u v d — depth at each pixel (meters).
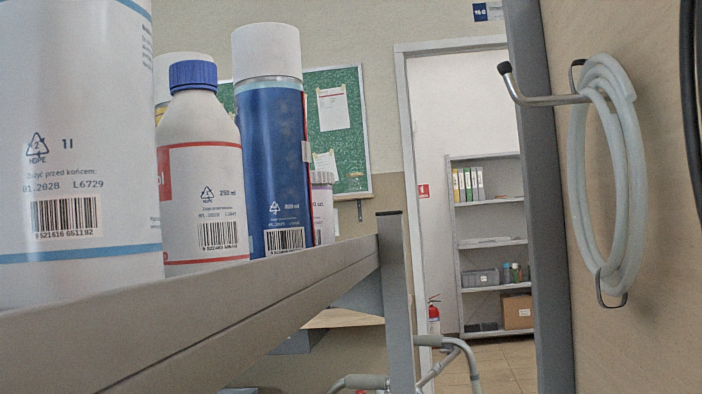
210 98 0.388
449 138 5.704
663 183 0.262
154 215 0.304
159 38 3.003
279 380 2.874
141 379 0.127
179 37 2.989
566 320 0.487
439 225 5.694
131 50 0.291
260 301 0.221
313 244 0.459
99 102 0.266
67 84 0.257
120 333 0.120
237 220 0.381
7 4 0.259
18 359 0.088
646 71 0.268
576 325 0.471
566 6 0.406
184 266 0.363
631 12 0.277
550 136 0.493
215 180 0.370
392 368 0.653
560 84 0.457
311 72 2.882
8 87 0.257
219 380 0.172
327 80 2.871
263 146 0.441
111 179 0.269
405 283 0.654
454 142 5.697
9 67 0.257
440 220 5.694
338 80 2.865
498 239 5.317
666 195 0.259
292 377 2.867
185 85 0.381
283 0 2.923
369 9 2.867
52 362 0.096
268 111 0.442
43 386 0.093
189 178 0.364
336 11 2.888
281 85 0.447
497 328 5.349
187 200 0.364
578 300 0.459
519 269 5.344
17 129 0.255
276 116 0.443
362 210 2.845
